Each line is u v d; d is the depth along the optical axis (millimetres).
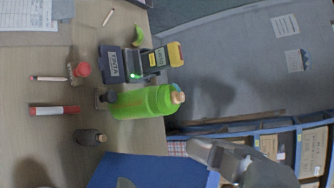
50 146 363
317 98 1180
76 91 439
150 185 324
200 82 2005
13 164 285
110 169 414
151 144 627
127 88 577
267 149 1198
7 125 292
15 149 297
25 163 308
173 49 498
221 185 1543
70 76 418
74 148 410
